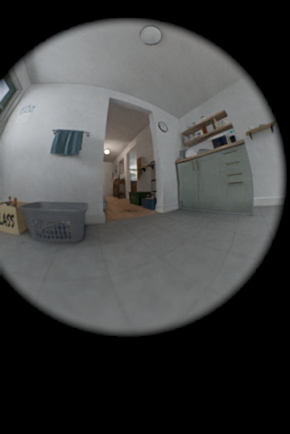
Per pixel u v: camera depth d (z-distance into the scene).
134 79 1.095
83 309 0.094
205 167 1.089
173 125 1.869
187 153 1.389
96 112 1.136
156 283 0.219
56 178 0.852
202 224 0.690
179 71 0.805
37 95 0.744
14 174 0.615
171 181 1.532
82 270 0.281
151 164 2.187
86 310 0.093
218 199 0.872
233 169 0.699
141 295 0.170
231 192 0.717
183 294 0.136
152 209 1.626
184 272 0.242
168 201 1.446
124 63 0.792
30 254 0.251
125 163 4.077
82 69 0.795
